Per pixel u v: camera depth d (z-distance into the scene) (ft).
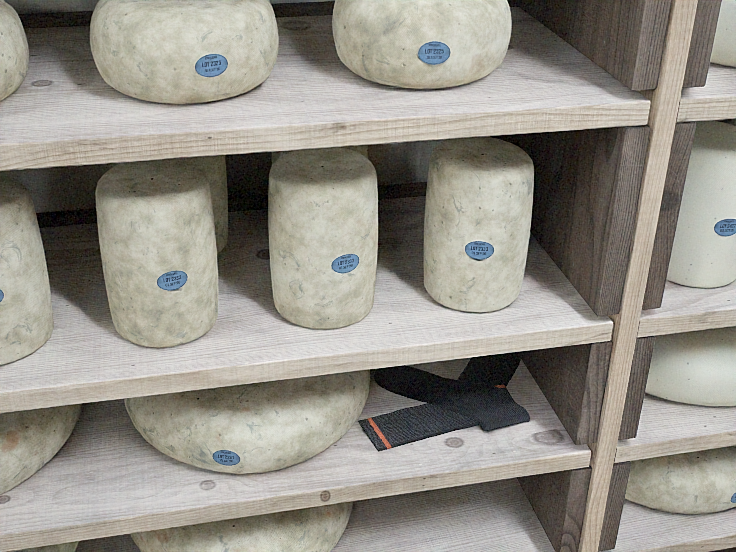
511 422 4.324
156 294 3.525
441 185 3.709
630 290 3.794
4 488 3.843
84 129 3.111
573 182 3.933
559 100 3.420
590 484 4.306
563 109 3.370
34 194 4.574
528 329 3.836
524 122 3.361
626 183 3.564
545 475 4.560
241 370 3.605
